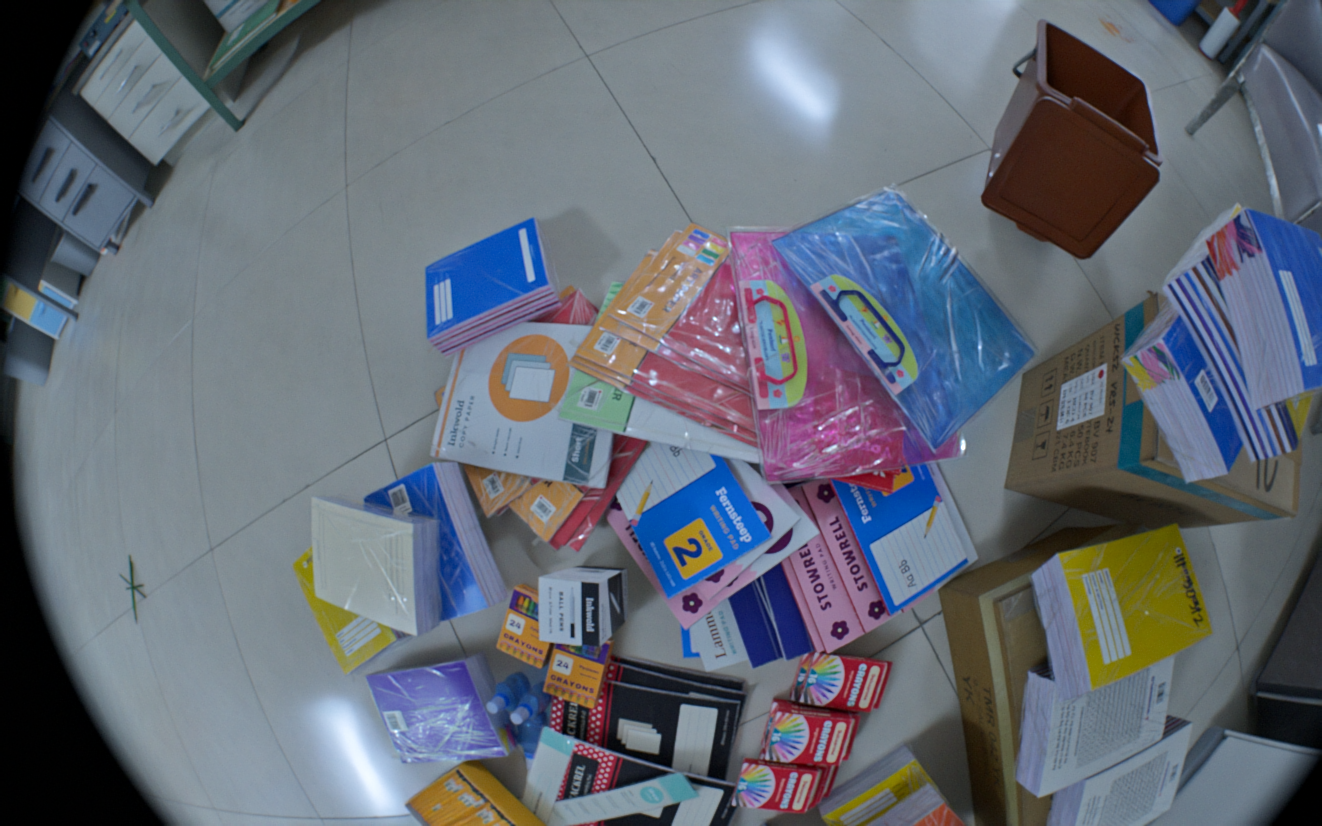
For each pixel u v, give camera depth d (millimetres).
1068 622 354
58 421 685
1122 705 328
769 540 552
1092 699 337
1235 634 506
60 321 783
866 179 794
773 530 557
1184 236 769
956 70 890
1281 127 442
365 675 508
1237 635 503
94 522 585
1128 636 317
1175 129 878
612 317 660
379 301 750
